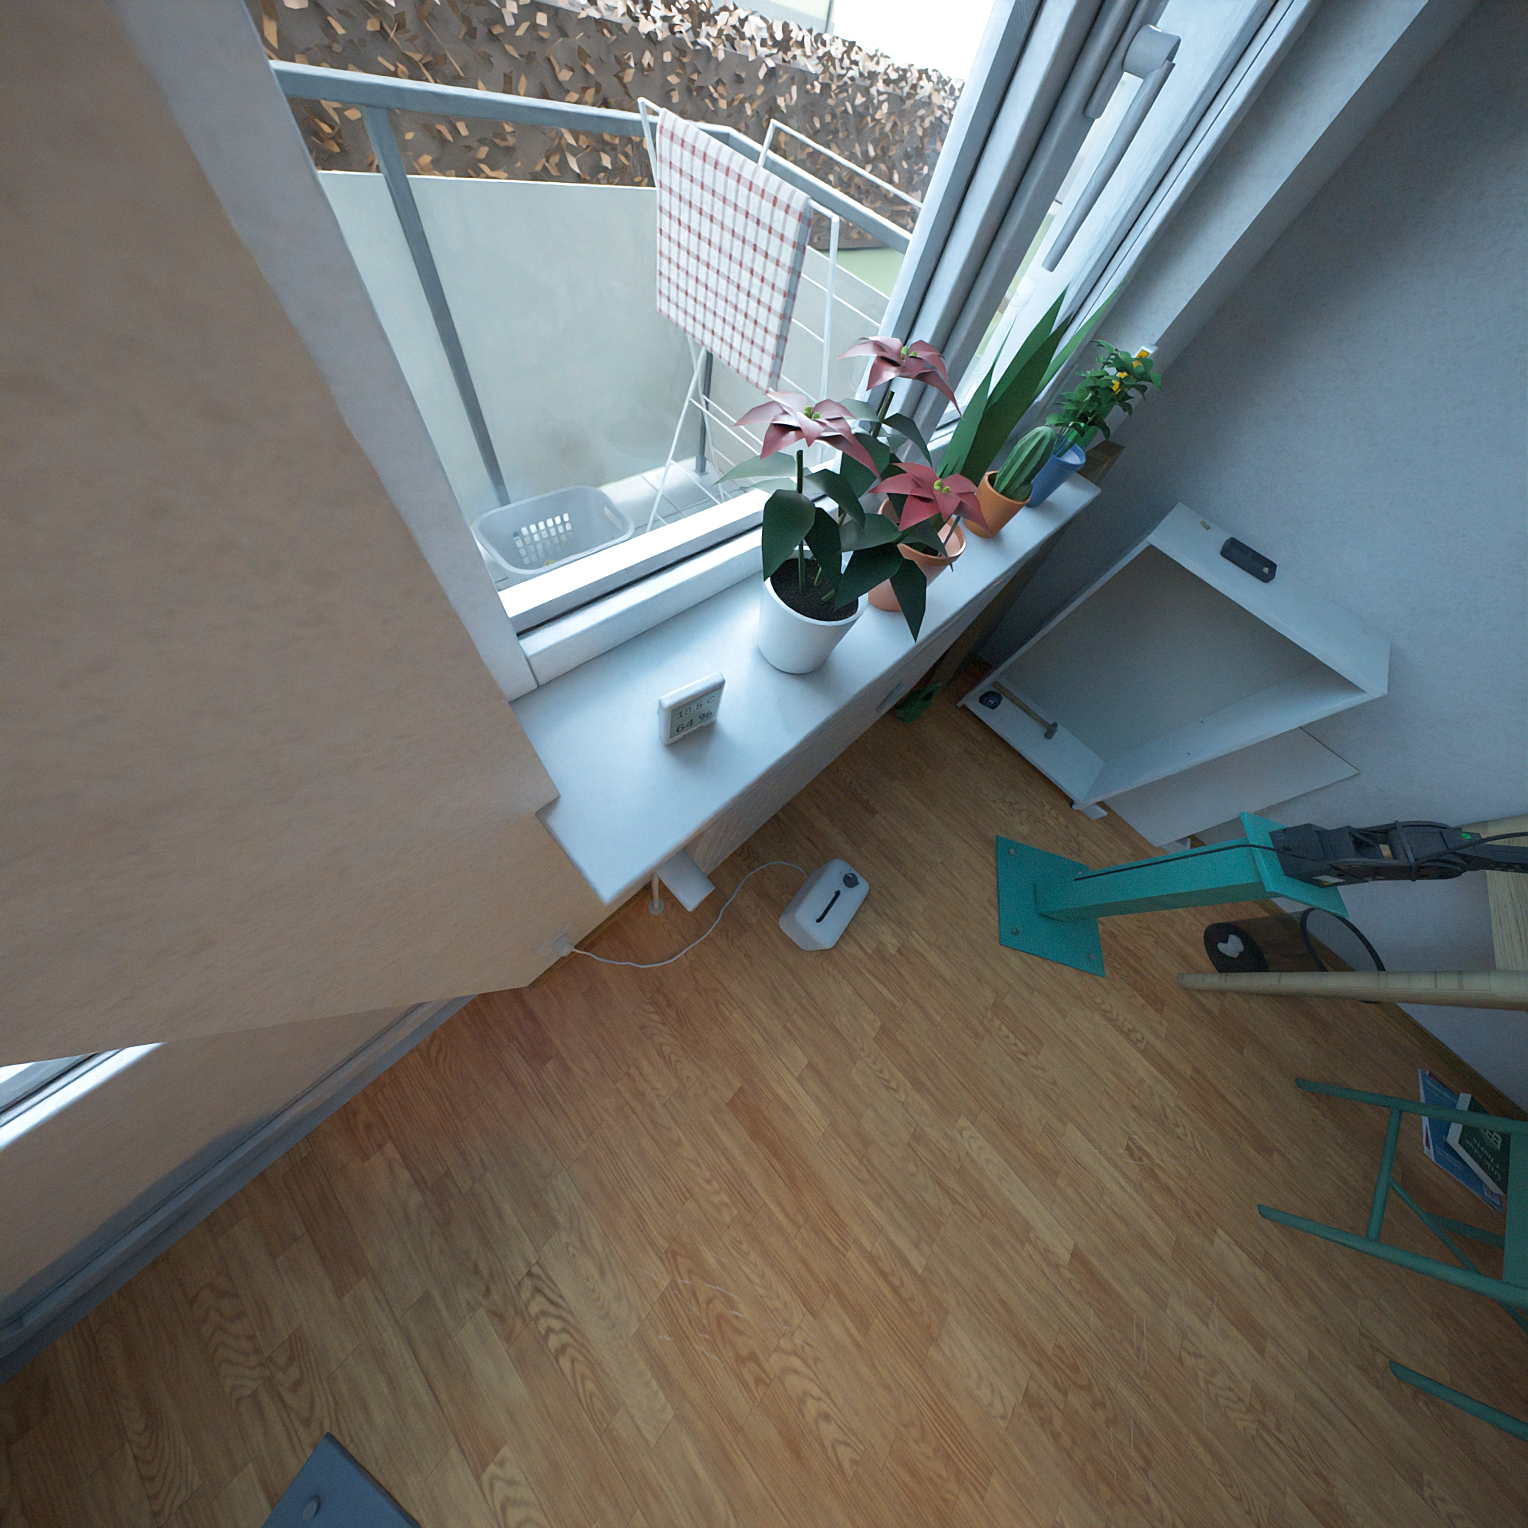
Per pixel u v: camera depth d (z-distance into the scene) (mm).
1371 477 968
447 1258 832
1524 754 1024
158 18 126
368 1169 865
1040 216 446
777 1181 982
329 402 124
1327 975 1101
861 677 561
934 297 480
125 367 98
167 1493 668
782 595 466
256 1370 734
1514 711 1002
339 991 385
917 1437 848
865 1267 945
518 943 691
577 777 424
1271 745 1322
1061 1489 855
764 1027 1116
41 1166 459
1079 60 360
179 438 110
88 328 92
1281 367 974
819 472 349
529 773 345
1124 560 1123
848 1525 783
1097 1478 871
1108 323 820
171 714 151
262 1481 688
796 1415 830
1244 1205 1150
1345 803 1298
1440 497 923
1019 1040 1227
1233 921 1471
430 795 280
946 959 1292
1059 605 1555
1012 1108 1145
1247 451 1071
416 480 251
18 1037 199
